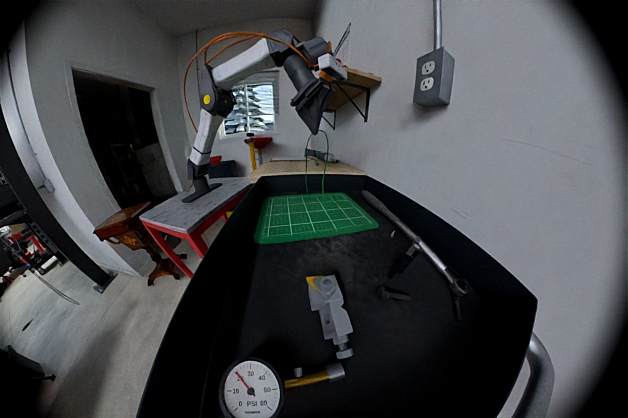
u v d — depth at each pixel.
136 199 1.470
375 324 0.102
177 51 0.630
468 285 0.106
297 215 0.302
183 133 1.294
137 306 0.452
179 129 1.199
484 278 0.085
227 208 0.383
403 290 0.132
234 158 1.767
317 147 1.398
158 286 0.668
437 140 0.184
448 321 0.079
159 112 0.799
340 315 0.096
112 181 0.986
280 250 0.207
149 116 0.792
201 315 0.082
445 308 0.094
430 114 0.180
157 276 0.681
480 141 0.098
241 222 0.224
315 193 0.435
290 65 0.185
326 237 0.238
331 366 0.065
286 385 0.052
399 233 0.241
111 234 0.336
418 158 0.247
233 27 0.665
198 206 0.329
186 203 0.351
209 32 0.619
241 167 1.868
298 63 0.180
